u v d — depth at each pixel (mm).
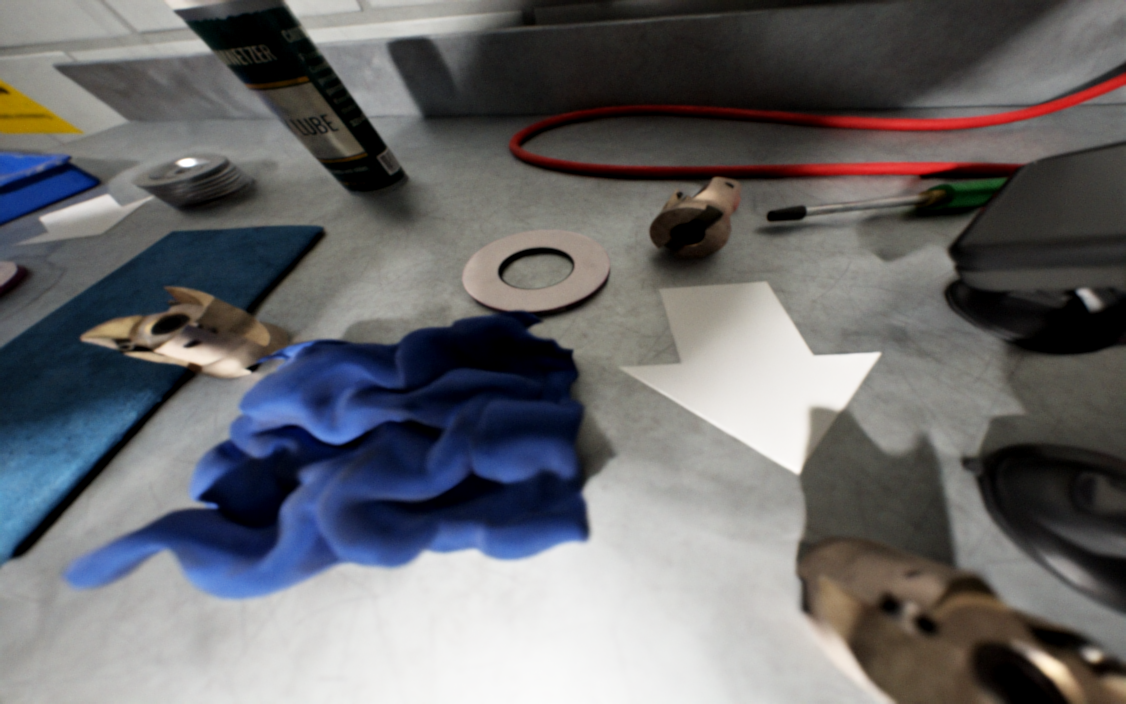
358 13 384
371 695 103
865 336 171
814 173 272
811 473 132
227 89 496
